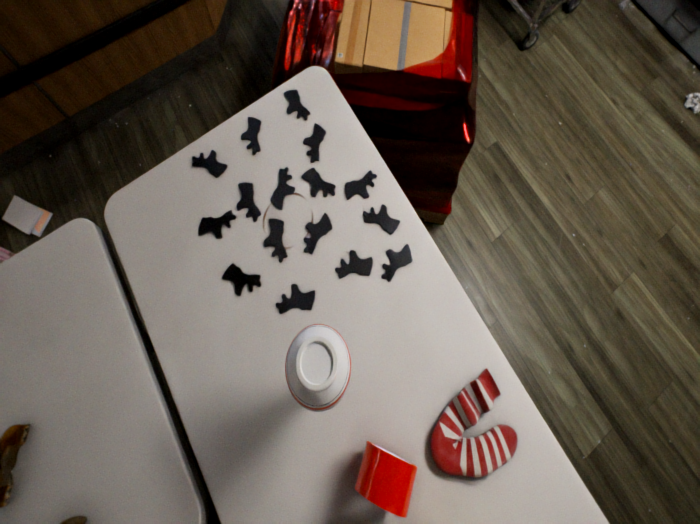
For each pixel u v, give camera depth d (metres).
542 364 1.558
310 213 0.773
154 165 1.741
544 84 1.973
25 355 0.672
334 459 0.645
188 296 0.714
